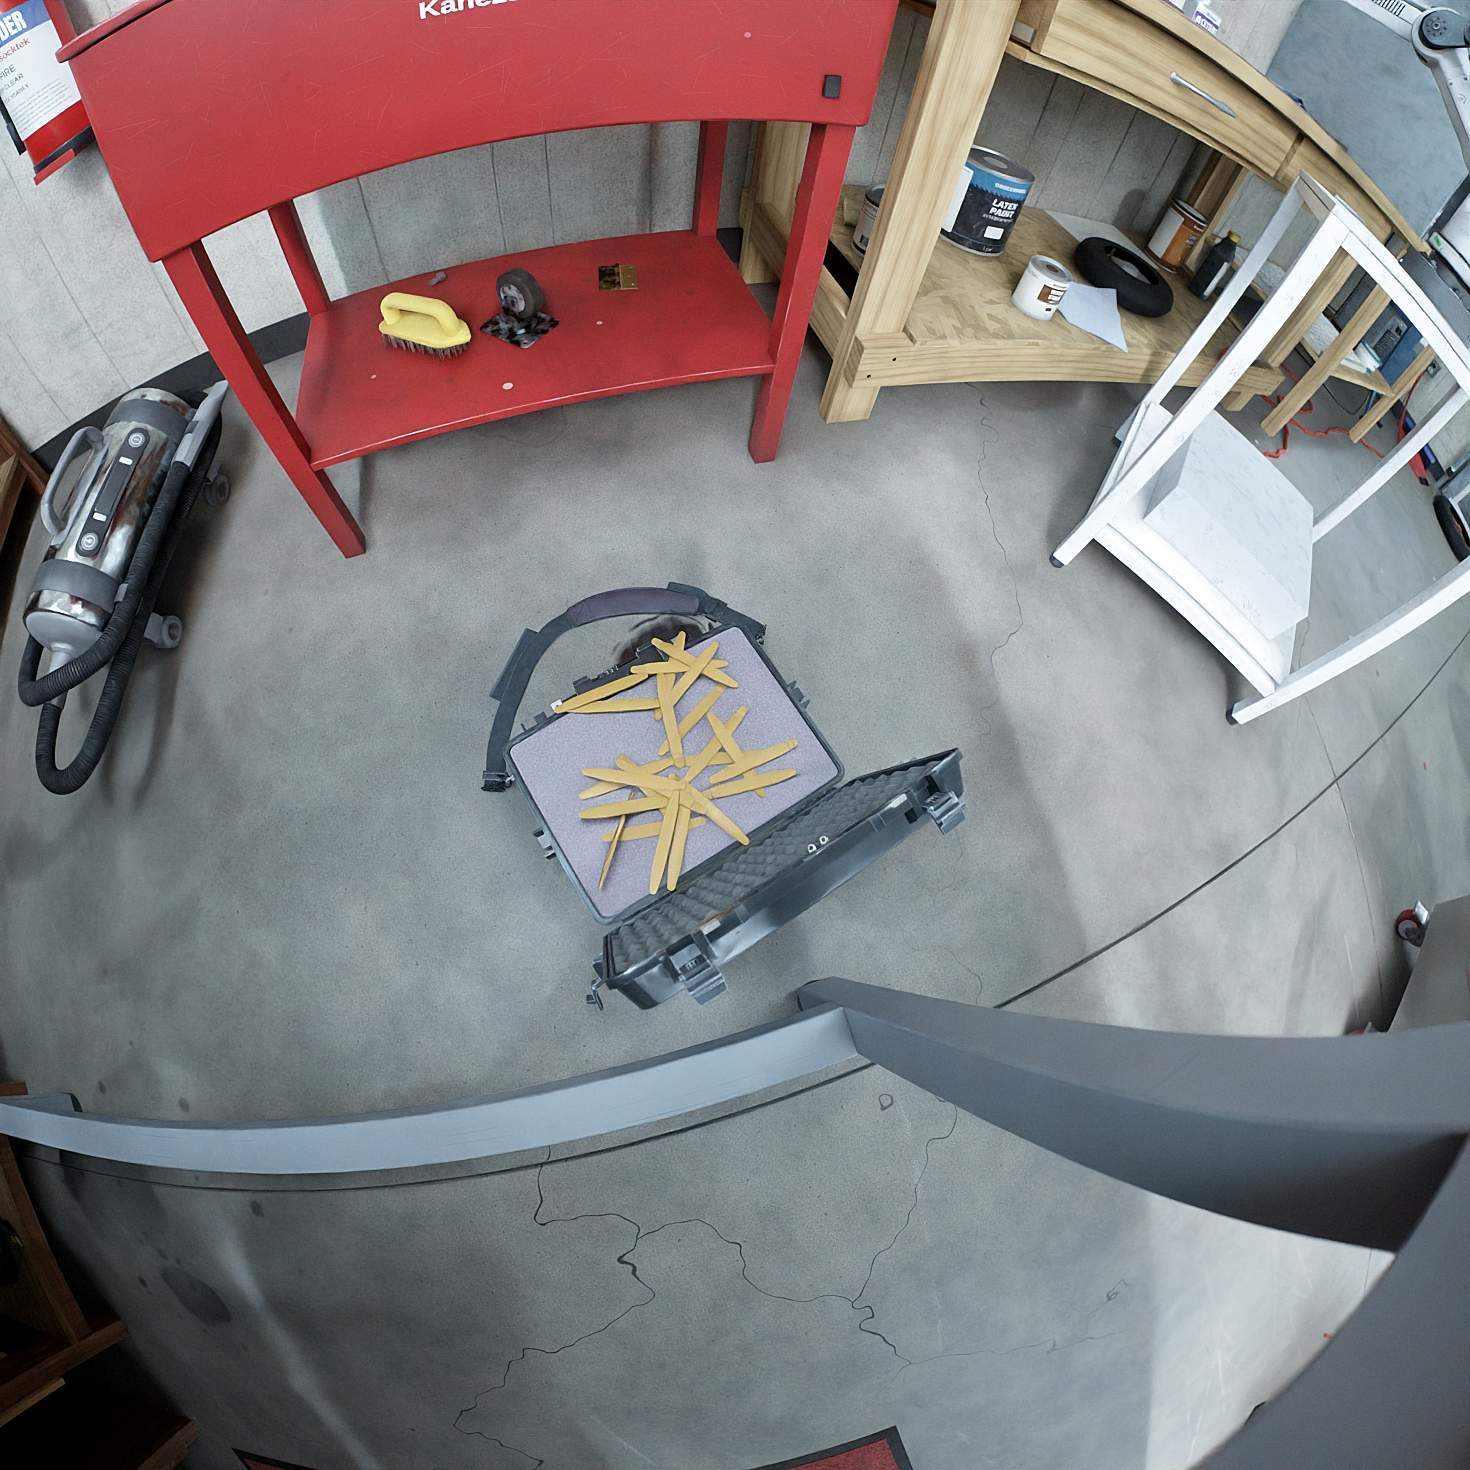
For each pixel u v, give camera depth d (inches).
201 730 30.77
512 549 36.33
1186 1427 14.22
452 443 39.05
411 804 30.63
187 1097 23.29
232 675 32.13
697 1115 26.46
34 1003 22.69
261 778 30.24
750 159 39.19
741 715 31.52
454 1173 24.28
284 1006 26.20
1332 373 39.97
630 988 17.64
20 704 29.58
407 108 13.56
